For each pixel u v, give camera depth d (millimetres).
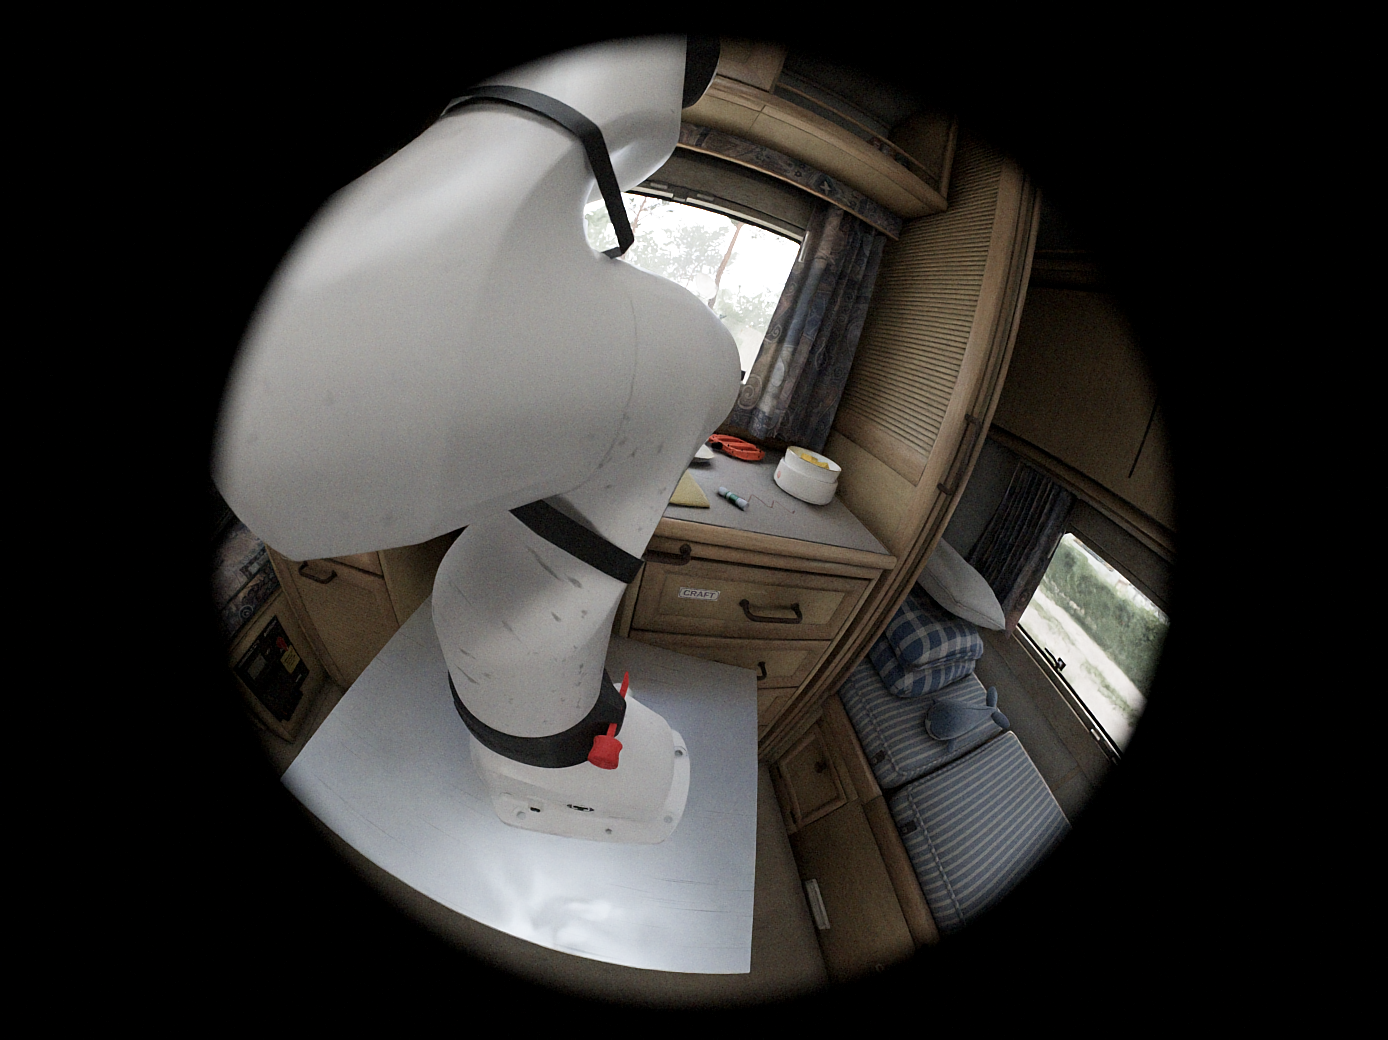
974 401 435
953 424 470
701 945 139
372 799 152
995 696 623
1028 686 659
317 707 522
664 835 231
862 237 575
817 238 619
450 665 153
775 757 907
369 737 199
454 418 62
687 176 537
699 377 143
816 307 685
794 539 502
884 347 666
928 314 516
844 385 778
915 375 571
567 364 84
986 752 546
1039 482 713
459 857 152
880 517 651
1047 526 663
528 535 166
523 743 171
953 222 393
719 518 489
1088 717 426
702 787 293
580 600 158
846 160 385
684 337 128
